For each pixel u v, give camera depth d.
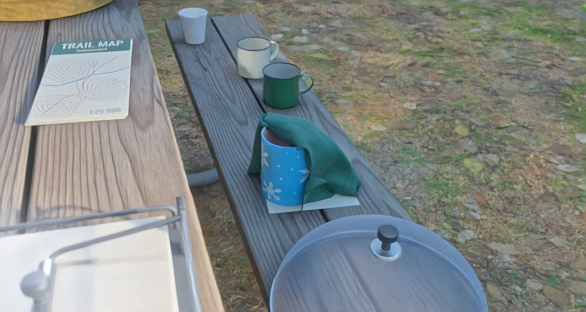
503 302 1.394
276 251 0.899
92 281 0.385
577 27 3.043
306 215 0.976
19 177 0.529
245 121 1.248
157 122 0.619
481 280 1.454
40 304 0.352
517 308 1.379
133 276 0.389
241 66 1.424
